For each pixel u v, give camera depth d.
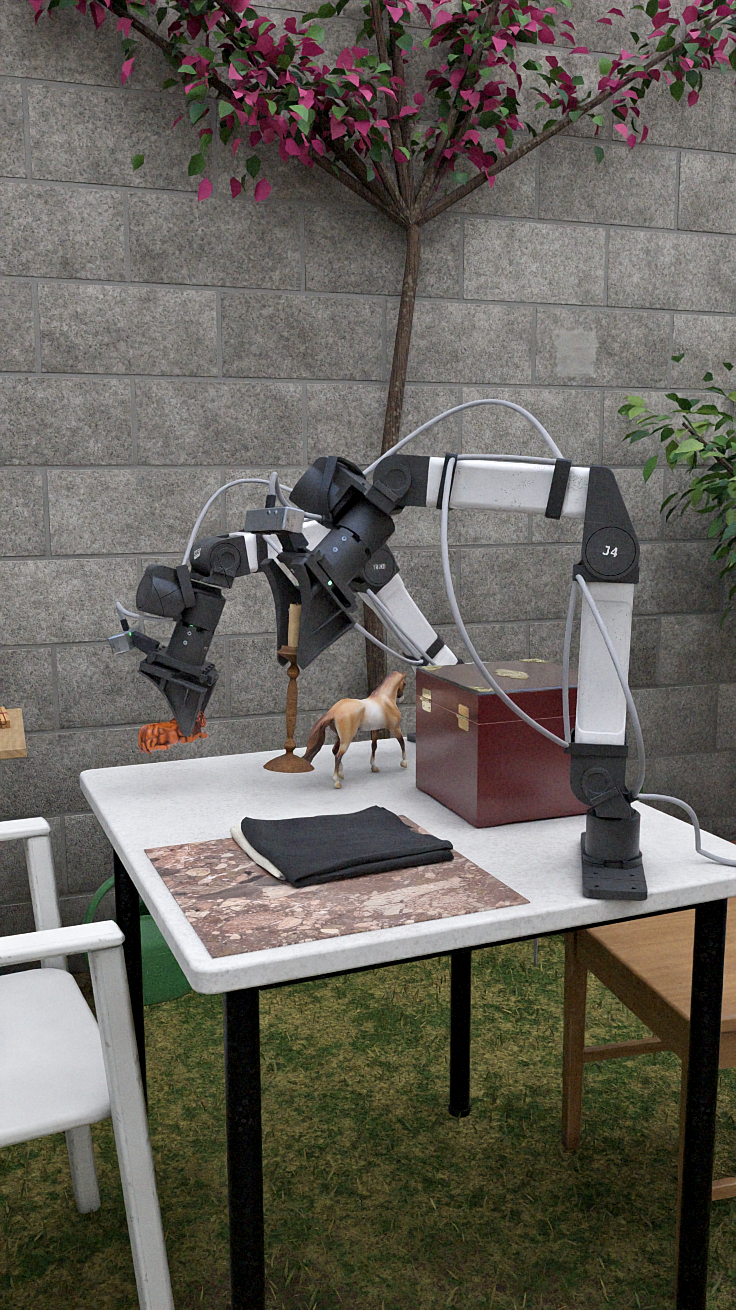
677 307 2.869
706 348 2.916
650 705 3.034
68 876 2.587
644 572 2.962
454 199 2.544
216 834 1.430
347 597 1.246
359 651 2.734
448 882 1.254
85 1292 1.594
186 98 2.406
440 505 1.241
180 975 2.503
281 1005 2.472
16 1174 1.877
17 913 2.562
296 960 1.074
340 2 2.430
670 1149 1.941
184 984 2.515
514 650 2.872
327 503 1.266
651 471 2.758
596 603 1.227
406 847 1.326
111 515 2.490
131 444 2.480
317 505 1.276
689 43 2.598
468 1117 2.040
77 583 2.489
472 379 2.718
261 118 2.391
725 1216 1.766
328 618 1.235
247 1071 1.117
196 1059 2.245
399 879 1.264
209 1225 1.748
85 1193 1.761
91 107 2.345
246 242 2.492
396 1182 1.853
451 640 2.810
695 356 2.909
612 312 2.812
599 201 2.753
